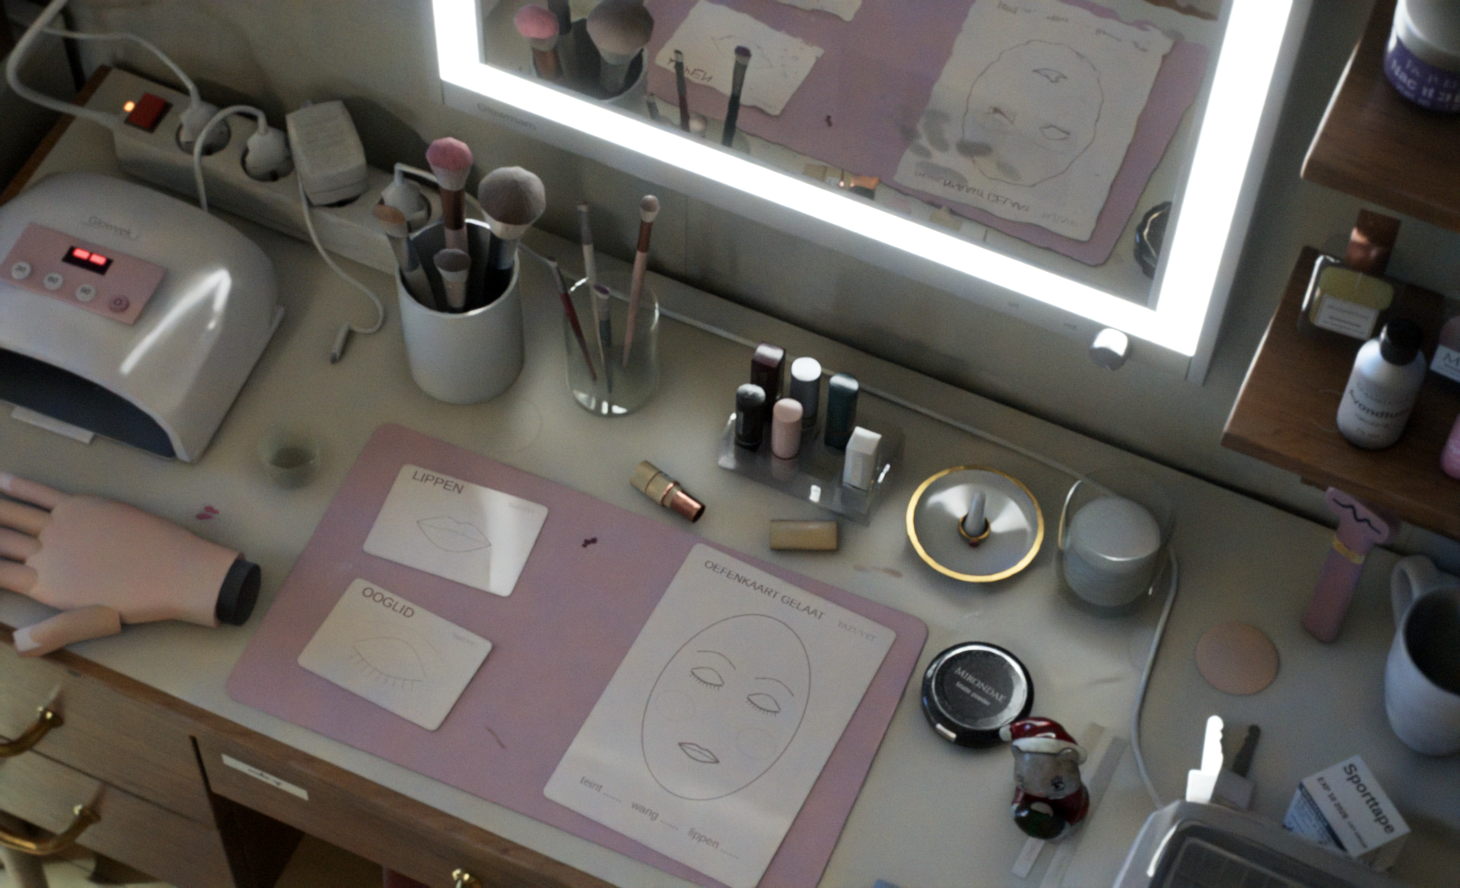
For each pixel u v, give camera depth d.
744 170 1.835
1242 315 1.796
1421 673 1.738
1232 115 1.599
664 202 1.968
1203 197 1.665
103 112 2.060
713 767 1.804
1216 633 1.865
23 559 1.858
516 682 1.836
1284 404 1.653
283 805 1.878
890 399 1.959
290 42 2.008
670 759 1.807
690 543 1.894
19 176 2.052
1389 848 1.738
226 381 1.925
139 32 2.081
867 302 1.959
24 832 2.373
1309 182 1.672
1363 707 1.841
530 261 2.019
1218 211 1.669
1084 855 1.780
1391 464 1.632
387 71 1.985
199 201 2.042
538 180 1.825
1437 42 1.411
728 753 1.810
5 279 1.892
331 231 1.997
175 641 1.849
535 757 1.807
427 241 1.913
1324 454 1.635
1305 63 1.596
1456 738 1.774
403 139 2.044
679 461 1.931
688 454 1.934
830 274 1.951
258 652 1.843
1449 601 1.784
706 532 1.901
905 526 1.907
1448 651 1.826
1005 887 1.768
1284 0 1.512
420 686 1.831
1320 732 1.830
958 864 1.775
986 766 1.812
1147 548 1.844
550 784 1.796
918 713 1.832
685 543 1.894
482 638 1.851
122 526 1.858
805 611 1.867
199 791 1.925
